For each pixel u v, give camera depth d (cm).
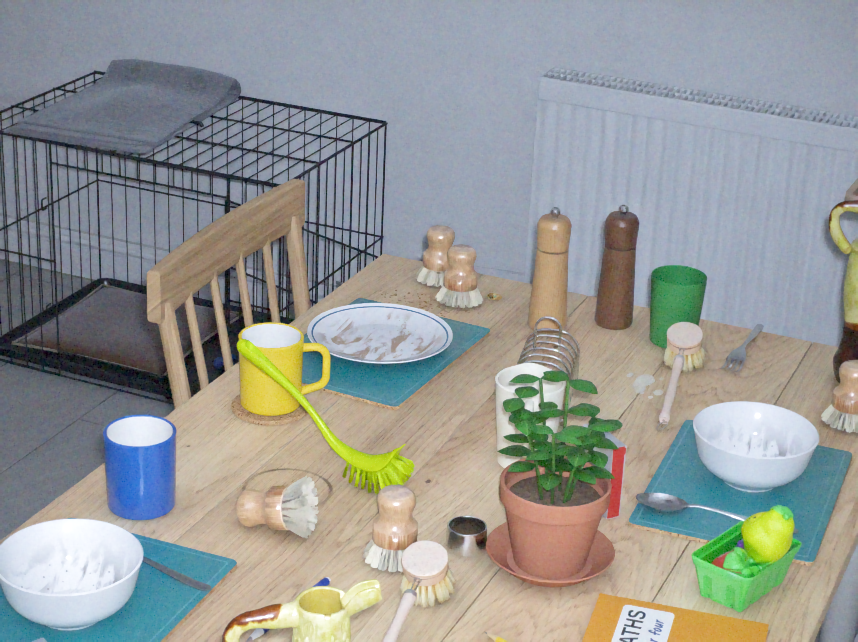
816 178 359.6
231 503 206.3
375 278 270.5
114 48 432.4
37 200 421.8
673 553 200.3
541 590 192.1
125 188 441.3
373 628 184.0
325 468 215.0
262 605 187.0
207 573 191.1
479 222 408.4
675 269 253.5
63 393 398.4
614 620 186.4
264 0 410.8
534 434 188.8
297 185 263.8
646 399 236.2
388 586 191.5
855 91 362.4
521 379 191.5
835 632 260.1
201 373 244.7
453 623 185.5
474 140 401.6
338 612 139.3
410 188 412.6
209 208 437.5
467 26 392.5
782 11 362.8
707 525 205.1
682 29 372.8
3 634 178.8
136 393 397.8
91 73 431.3
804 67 365.0
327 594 142.7
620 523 206.0
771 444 219.4
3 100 451.7
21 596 175.1
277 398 224.4
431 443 222.1
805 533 204.3
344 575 193.1
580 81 374.4
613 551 196.1
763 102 366.3
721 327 259.1
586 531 190.8
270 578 191.9
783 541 187.5
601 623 185.7
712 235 373.1
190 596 186.8
